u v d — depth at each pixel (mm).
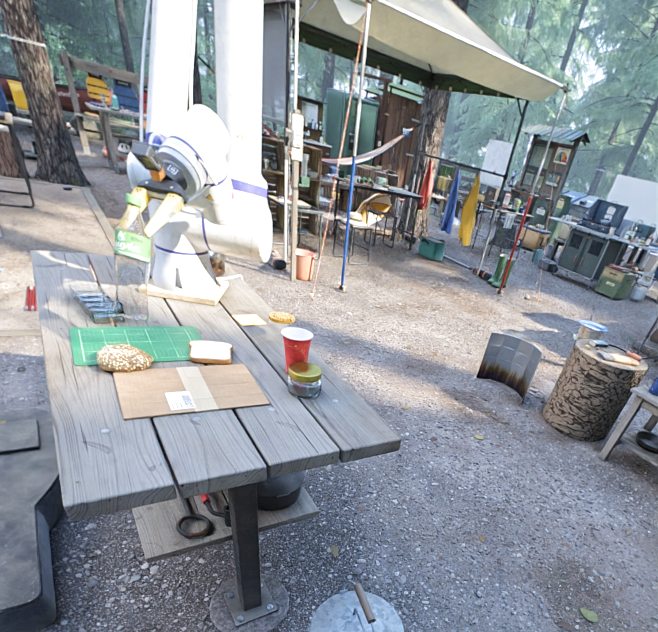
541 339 4376
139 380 936
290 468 848
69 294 1213
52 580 1278
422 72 5809
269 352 1184
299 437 899
